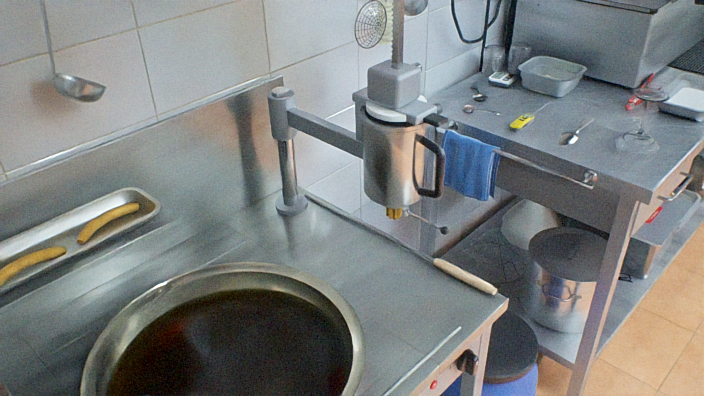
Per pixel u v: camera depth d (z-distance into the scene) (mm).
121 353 1155
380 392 1012
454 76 1978
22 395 1025
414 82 1042
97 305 1205
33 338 1134
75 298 1221
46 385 1042
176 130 1245
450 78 1965
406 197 1122
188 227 1368
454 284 1231
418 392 1033
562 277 1798
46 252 1041
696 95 1785
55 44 1019
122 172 1190
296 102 1491
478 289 1216
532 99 1798
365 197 1866
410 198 1127
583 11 1825
